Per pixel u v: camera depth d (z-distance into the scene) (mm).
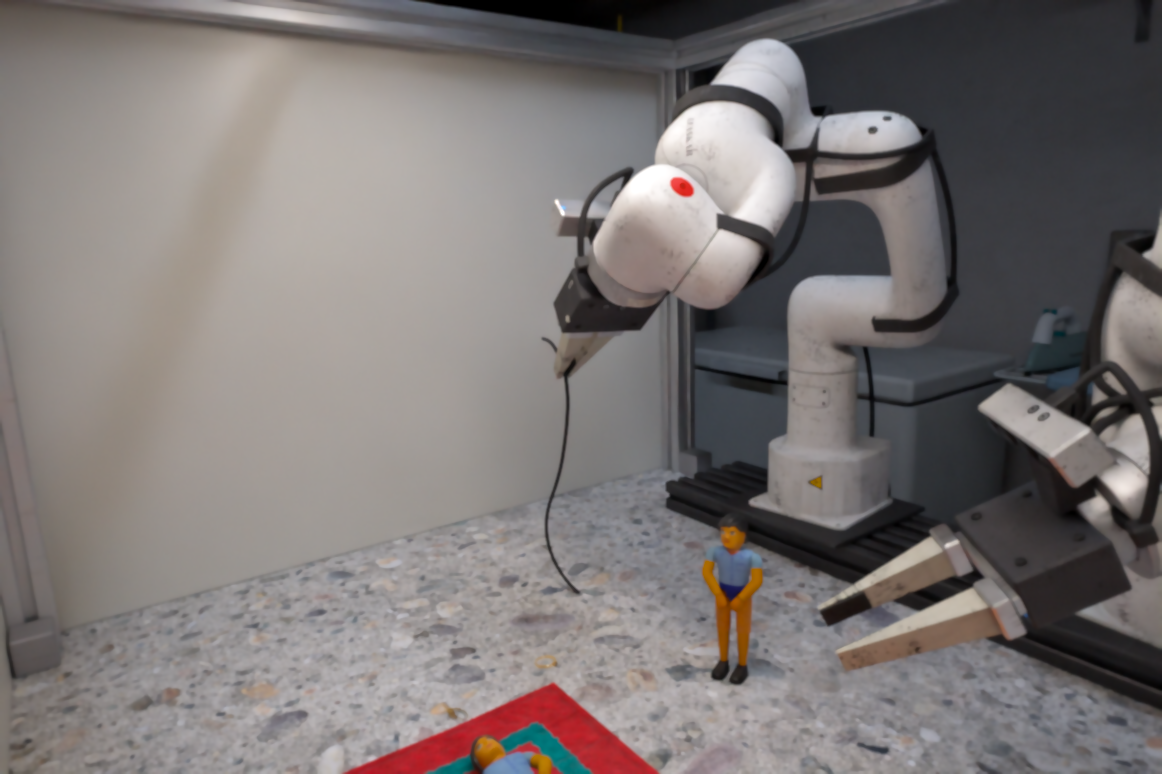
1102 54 1803
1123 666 626
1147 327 451
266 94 837
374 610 817
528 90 1023
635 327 722
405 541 998
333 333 917
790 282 2638
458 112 970
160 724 636
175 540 848
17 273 732
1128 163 1792
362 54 890
